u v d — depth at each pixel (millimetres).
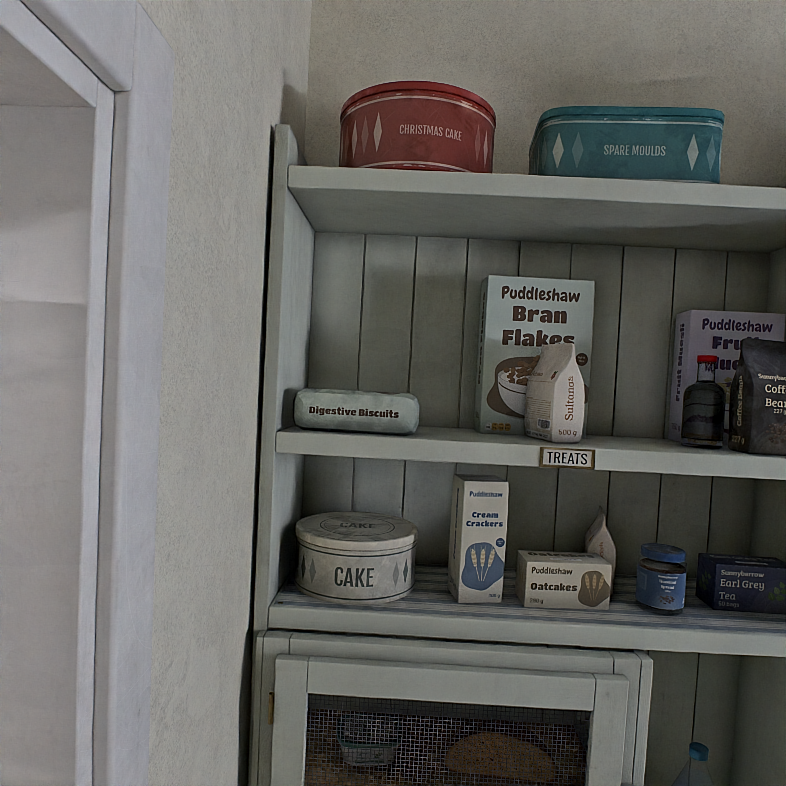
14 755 414
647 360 1117
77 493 406
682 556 933
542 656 852
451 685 836
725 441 1037
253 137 783
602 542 1004
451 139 867
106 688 431
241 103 723
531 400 989
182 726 628
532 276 1119
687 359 1039
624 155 880
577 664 851
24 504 407
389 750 990
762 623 913
